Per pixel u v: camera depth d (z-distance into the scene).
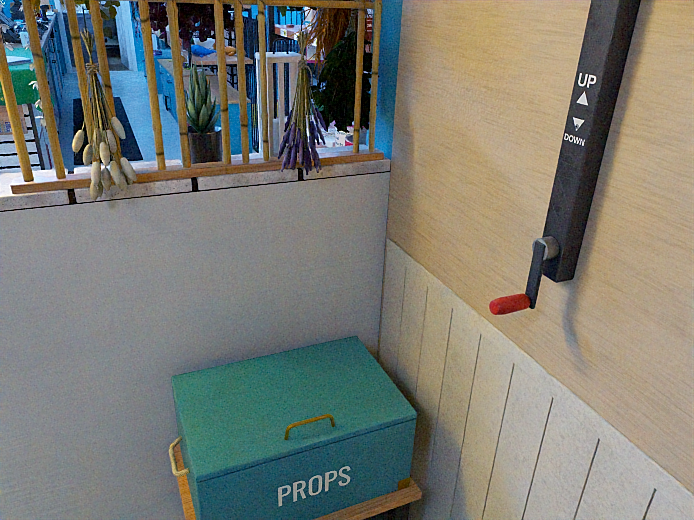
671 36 0.651
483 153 1.004
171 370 1.328
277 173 1.222
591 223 0.801
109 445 1.346
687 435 0.710
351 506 1.218
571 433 0.898
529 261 0.934
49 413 1.247
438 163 1.144
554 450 0.941
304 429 1.120
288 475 1.098
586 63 0.723
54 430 1.270
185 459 1.206
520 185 0.927
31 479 1.299
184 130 1.120
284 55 1.195
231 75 5.320
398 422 1.164
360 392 1.227
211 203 1.194
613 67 0.704
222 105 1.131
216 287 1.284
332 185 1.294
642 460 0.772
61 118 6.184
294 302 1.389
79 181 1.070
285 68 4.179
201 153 1.197
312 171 1.254
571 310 0.863
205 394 1.204
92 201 1.094
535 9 0.839
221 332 1.340
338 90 1.256
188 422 1.127
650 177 0.703
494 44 0.934
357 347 1.378
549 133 0.850
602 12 0.690
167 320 1.269
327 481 1.151
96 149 1.007
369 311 1.499
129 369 1.282
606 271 0.789
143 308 1.233
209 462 1.036
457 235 1.119
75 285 1.151
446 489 1.312
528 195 0.913
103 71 1.019
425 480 1.407
